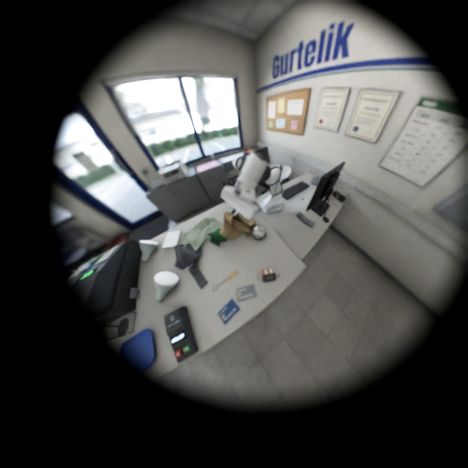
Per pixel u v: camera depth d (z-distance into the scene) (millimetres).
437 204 319
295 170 1634
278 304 770
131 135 699
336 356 357
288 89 961
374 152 631
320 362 348
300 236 662
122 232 1067
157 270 312
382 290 675
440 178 277
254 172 335
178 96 829
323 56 490
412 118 304
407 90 252
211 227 527
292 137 1353
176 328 159
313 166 1257
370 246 946
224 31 545
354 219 1062
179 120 1025
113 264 189
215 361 359
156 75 531
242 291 308
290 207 876
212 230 514
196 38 482
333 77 557
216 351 420
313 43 457
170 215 1347
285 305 759
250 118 1676
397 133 426
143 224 1390
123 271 211
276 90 1093
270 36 619
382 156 588
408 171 448
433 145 261
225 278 342
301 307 732
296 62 679
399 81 258
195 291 286
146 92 576
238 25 493
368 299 654
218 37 572
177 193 1266
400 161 476
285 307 744
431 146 272
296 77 795
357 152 761
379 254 852
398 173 517
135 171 928
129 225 1167
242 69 1010
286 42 582
